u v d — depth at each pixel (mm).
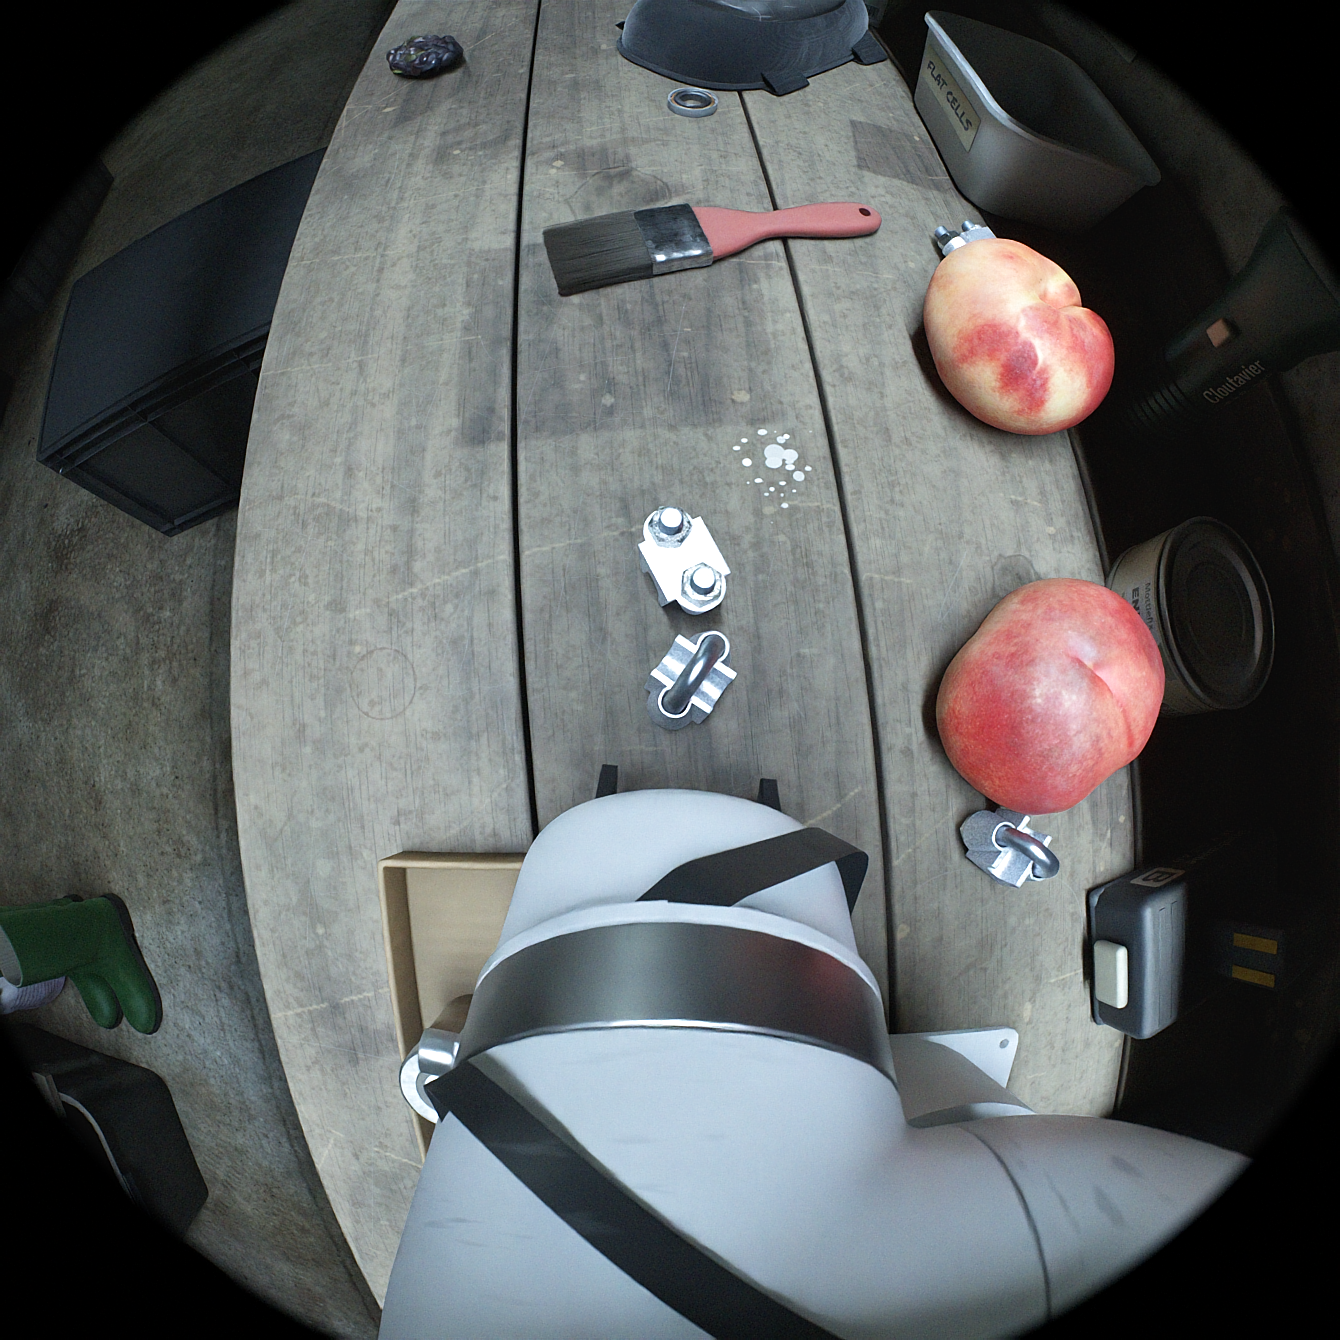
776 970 92
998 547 289
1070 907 266
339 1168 226
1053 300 238
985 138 268
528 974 96
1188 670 234
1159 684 206
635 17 300
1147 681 202
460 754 262
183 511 1010
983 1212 53
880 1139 72
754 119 327
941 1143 71
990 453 296
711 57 304
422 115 316
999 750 218
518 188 308
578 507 279
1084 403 240
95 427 676
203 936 954
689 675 221
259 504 271
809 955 98
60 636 1011
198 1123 879
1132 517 298
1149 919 222
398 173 306
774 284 303
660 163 314
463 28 338
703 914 100
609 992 87
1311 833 239
